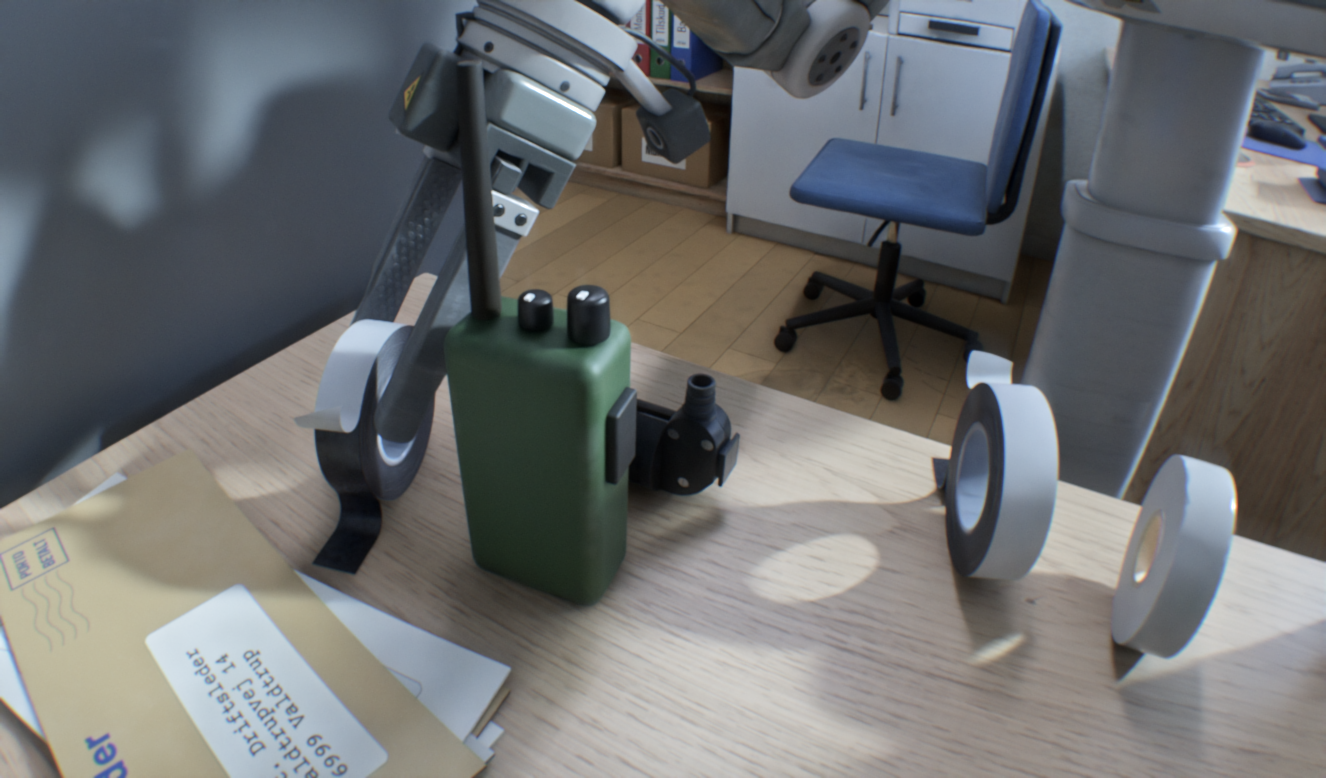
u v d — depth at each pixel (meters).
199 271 0.430
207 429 0.381
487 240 0.243
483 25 0.277
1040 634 0.255
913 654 0.254
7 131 0.313
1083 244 0.590
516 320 0.255
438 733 0.223
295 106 0.459
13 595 0.258
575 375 0.232
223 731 0.217
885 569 0.294
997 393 0.270
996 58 1.825
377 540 0.315
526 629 0.274
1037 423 0.254
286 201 0.473
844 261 2.349
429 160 0.340
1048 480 0.242
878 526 0.316
